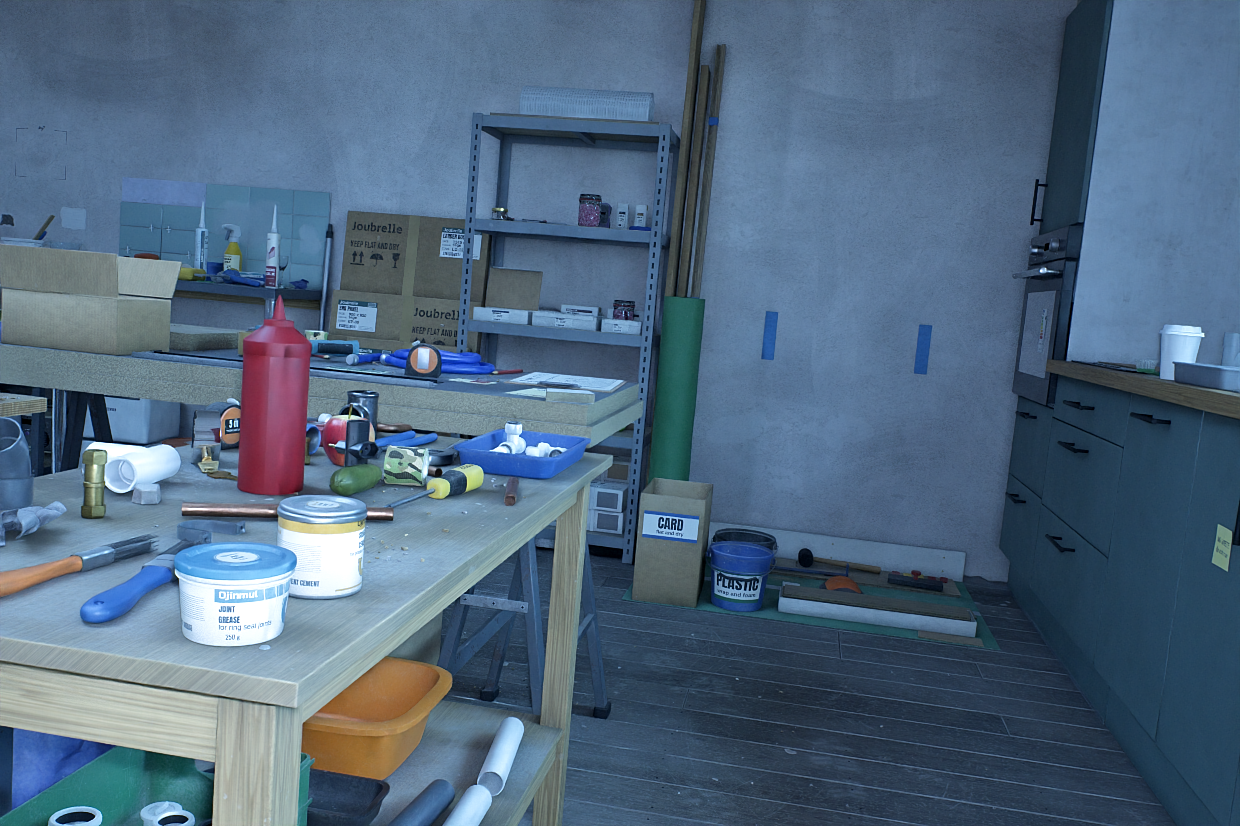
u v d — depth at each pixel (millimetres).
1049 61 3913
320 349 2310
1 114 4689
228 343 2448
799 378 4183
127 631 774
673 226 3973
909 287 4077
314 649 770
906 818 2134
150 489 1175
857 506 4190
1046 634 3428
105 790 1335
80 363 2055
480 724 1804
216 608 753
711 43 4121
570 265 4302
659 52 4160
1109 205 3365
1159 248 3351
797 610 3492
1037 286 3778
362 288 4384
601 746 2351
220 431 1413
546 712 1819
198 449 1403
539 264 4324
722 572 3462
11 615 787
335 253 4475
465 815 1416
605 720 2495
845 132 4065
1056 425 3390
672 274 3975
